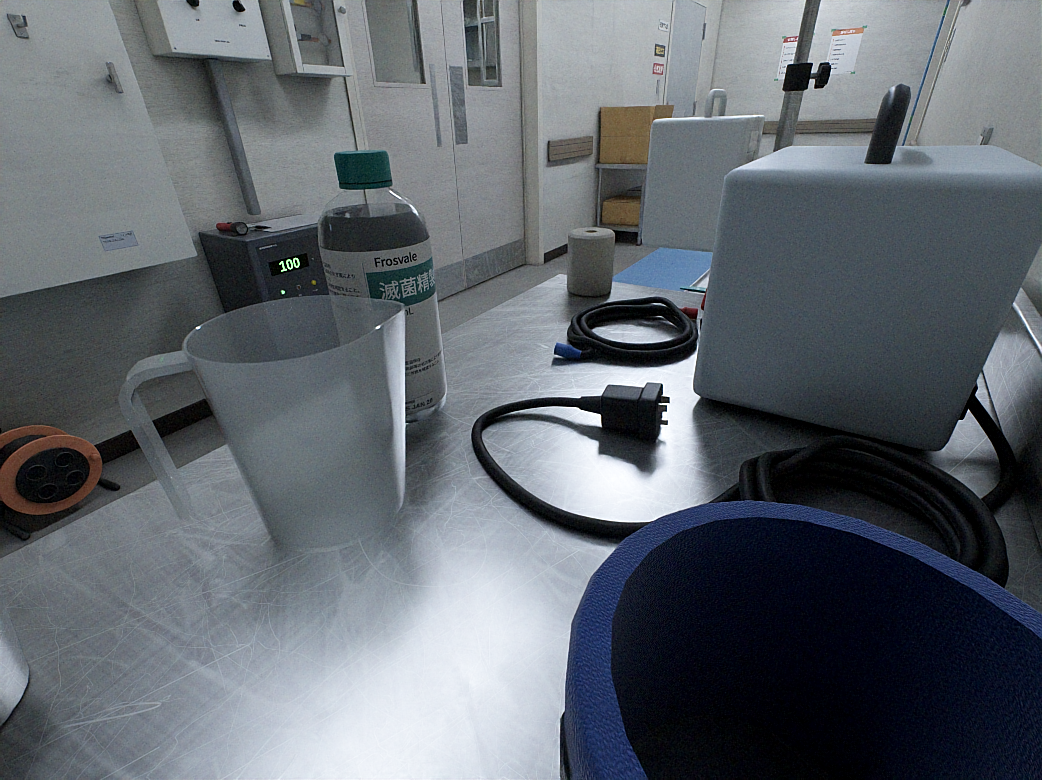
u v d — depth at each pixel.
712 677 0.182
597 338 0.484
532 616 0.233
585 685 0.104
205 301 1.956
